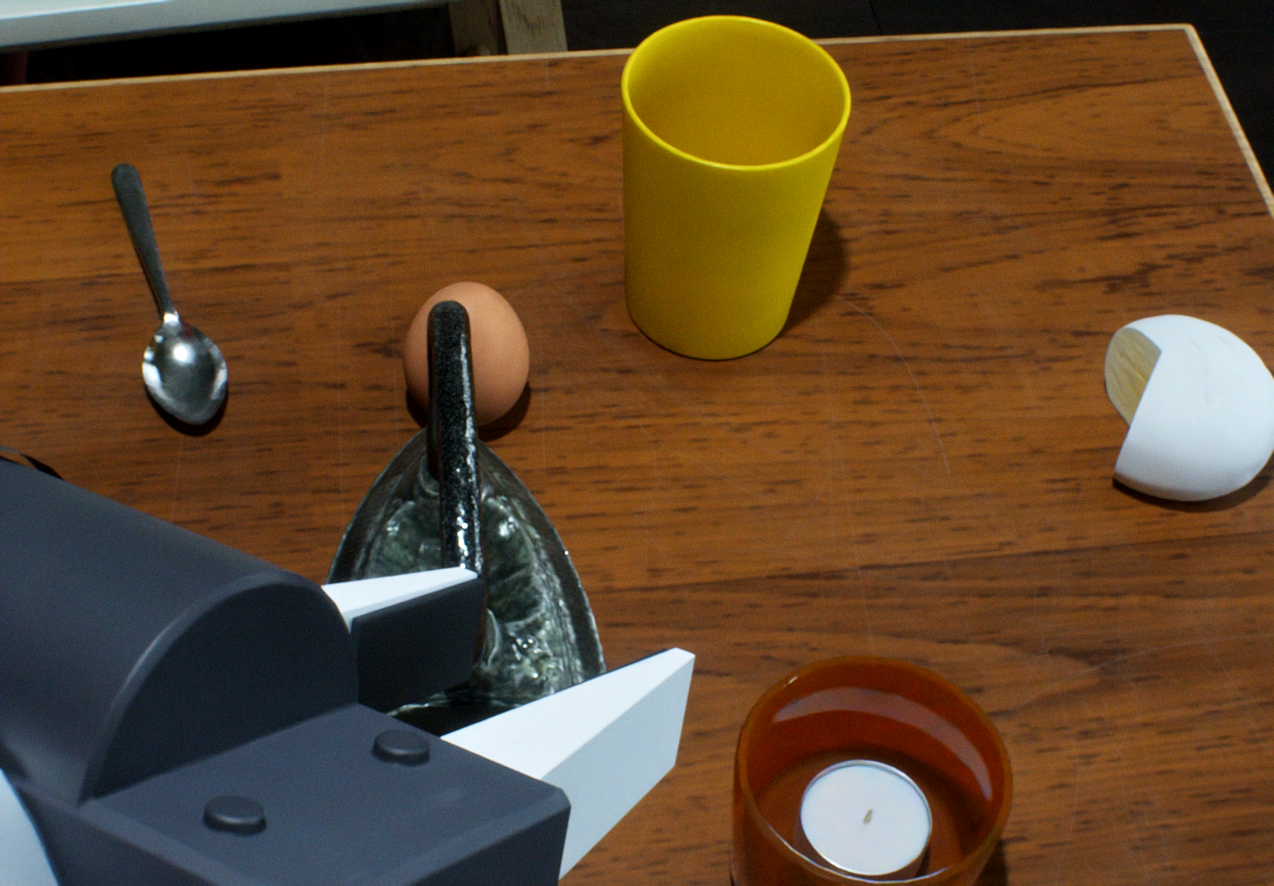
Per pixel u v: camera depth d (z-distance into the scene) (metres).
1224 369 0.769
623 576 0.751
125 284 0.815
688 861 0.688
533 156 0.869
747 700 0.725
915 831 0.669
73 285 0.813
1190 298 0.848
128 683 0.231
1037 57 0.925
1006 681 0.736
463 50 1.793
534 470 0.776
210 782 0.239
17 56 1.896
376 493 0.733
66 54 1.973
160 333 0.788
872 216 0.862
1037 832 0.702
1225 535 0.779
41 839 0.233
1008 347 0.826
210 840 0.226
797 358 0.815
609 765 0.326
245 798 0.232
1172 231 0.869
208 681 0.240
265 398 0.787
